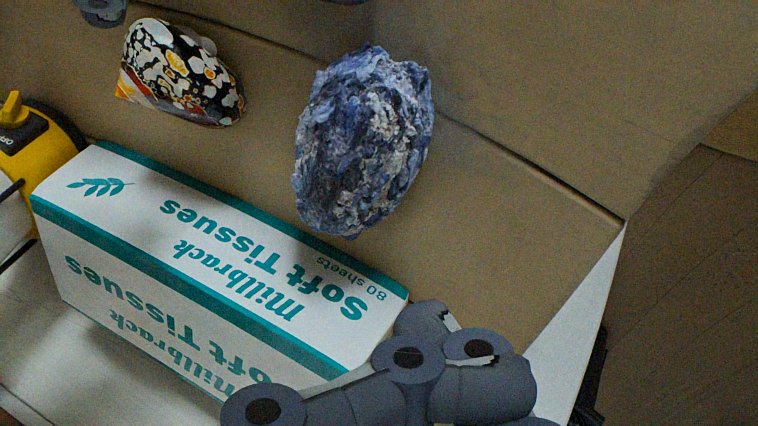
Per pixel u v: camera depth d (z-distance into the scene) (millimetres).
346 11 199
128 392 487
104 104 344
